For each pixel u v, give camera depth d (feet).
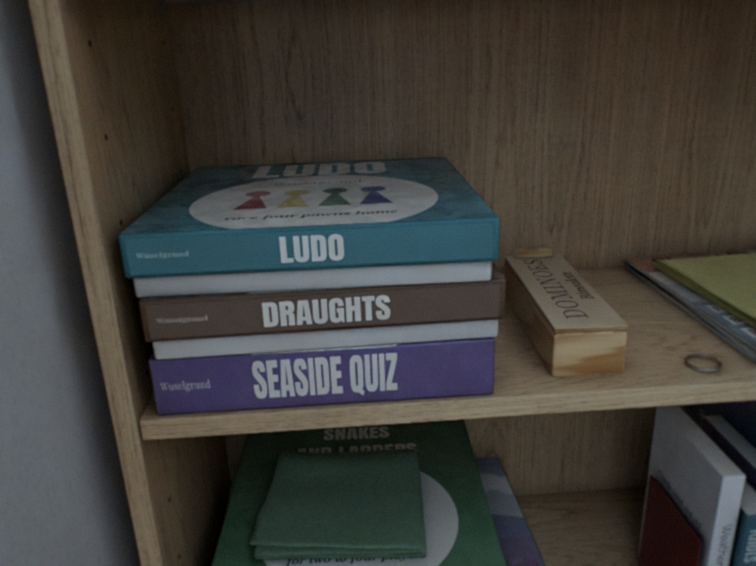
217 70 2.342
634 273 2.608
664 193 2.611
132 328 1.707
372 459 2.417
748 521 2.057
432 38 2.354
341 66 2.365
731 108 2.512
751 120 2.533
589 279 2.578
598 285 2.514
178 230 1.565
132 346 1.699
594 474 3.057
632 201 2.613
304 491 2.322
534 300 2.010
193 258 1.574
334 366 1.710
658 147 2.545
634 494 3.048
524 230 2.625
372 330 1.686
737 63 2.456
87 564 1.728
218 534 2.619
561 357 1.835
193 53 2.317
